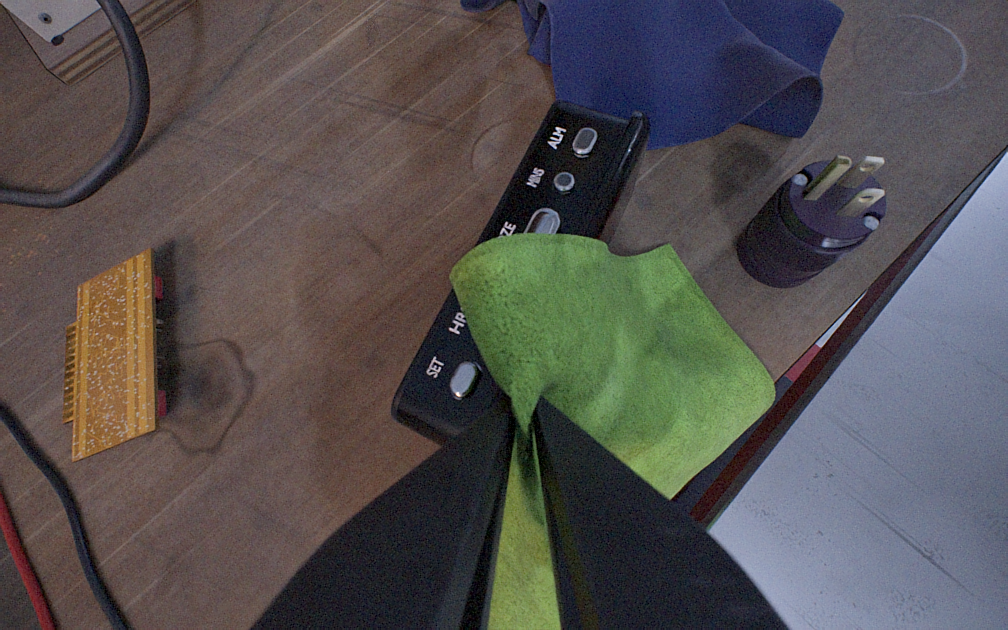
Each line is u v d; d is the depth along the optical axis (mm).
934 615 225
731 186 226
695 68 234
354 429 209
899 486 243
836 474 248
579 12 220
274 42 289
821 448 252
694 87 233
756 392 191
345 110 266
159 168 268
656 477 159
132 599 196
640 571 54
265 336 228
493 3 274
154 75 291
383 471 202
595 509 66
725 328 202
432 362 154
